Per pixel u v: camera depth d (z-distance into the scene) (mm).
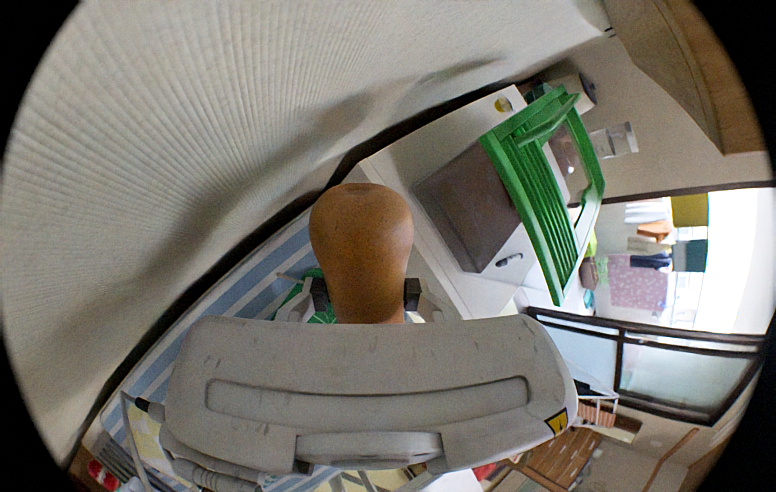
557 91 193
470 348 103
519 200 143
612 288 2079
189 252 151
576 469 1286
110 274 64
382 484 1177
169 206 78
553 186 167
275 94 72
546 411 67
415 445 59
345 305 135
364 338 106
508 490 1591
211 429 58
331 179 378
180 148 56
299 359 93
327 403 80
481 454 54
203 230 141
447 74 177
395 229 112
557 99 189
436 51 114
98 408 187
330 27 53
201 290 366
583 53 417
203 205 109
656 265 1235
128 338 155
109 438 127
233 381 78
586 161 208
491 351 101
